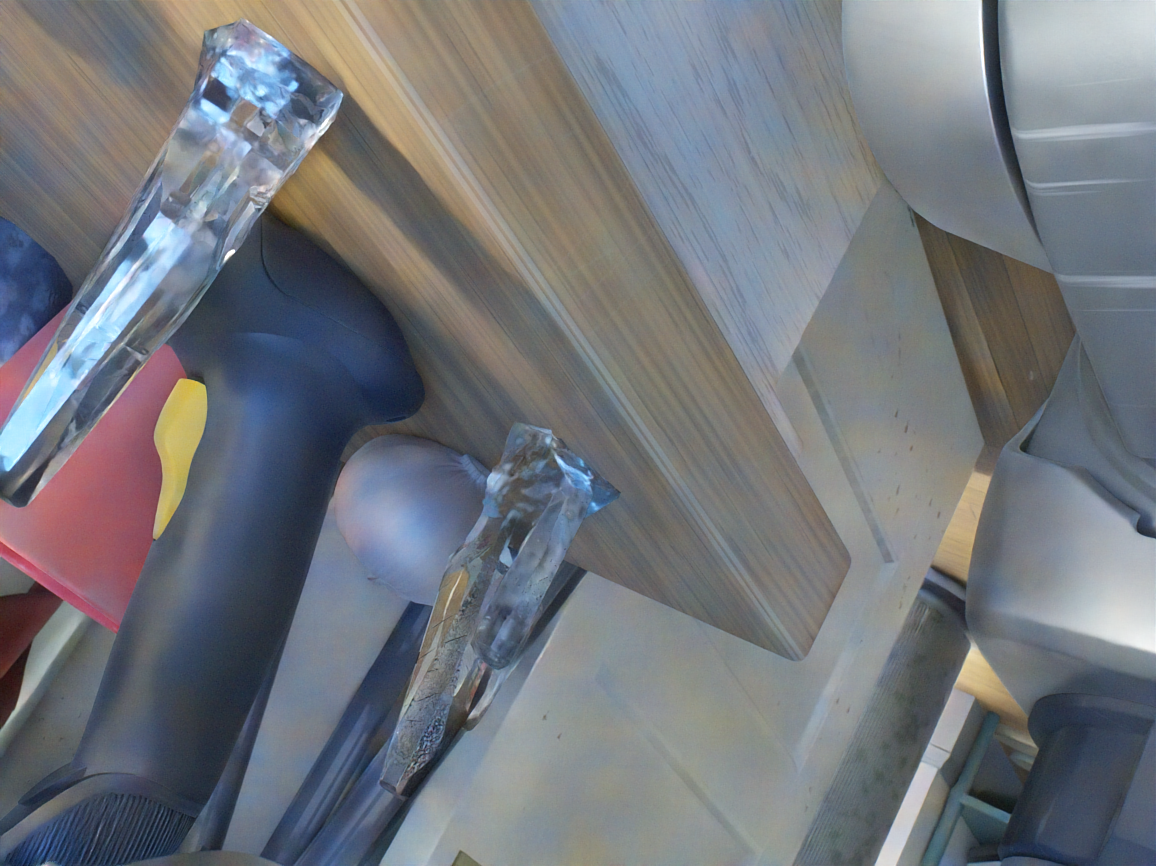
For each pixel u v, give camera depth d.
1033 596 0.301
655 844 1.586
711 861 1.707
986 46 0.281
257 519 0.375
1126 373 0.290
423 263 0.366
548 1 0.367
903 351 1.787
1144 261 0.272
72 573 0.433
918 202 0.319
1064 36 0.269
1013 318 1.811
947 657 2.599
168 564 0.372
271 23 0.303
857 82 0.309
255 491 0.376
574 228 0.344
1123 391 0.293
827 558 0.471
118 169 0.442
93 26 0.359
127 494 0.447
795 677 1.778
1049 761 0.312
